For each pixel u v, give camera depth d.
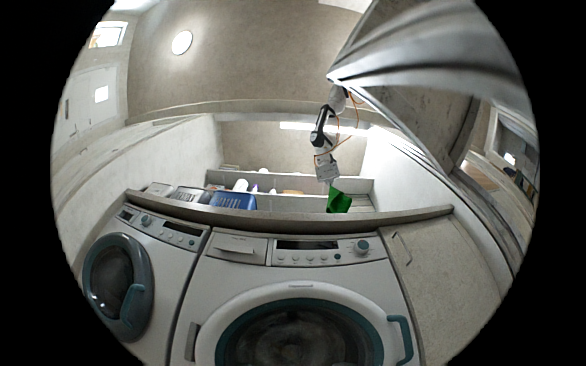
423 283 0.267
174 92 1.481
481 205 0.138
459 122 0.226
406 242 0.430
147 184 0.655
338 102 0.815
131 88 1.285
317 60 1.423
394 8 0.109
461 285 0.183
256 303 0.242
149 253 0.297
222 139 1.830
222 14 1.054
